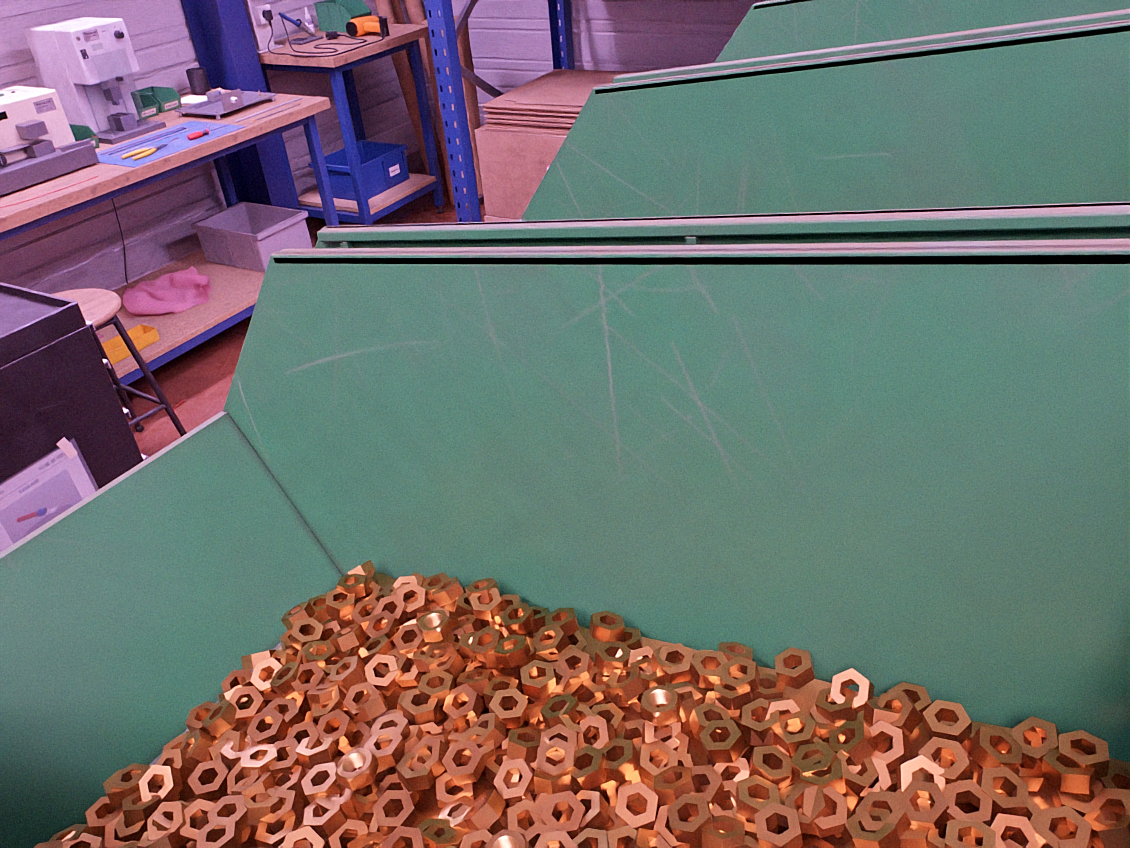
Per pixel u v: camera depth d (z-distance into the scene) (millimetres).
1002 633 238
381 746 267
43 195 2888
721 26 4393
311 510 376
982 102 381
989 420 210
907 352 211
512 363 276
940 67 382
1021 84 371
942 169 401
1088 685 233
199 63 4044
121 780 278
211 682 341
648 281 236
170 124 3551
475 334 277
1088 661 229
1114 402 194
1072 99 365
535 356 270
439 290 276
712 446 254
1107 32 348
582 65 4854
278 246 3920
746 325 229
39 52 3308
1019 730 231
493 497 313
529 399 280
